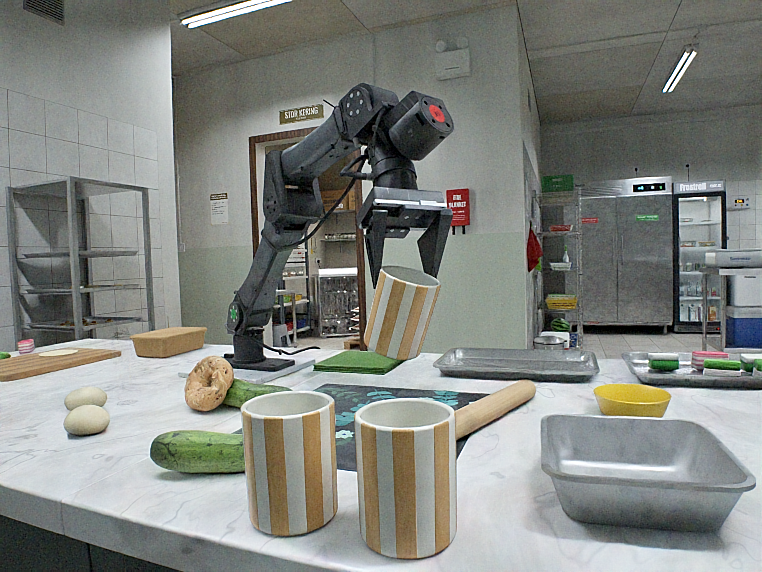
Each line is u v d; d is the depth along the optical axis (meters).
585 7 3.650
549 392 0.777
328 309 6.738
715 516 0.349
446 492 0.356
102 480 0.494
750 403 0.667
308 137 0.765
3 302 2.299
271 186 0.823
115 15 2.909
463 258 3.868
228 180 4.615
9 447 0.587
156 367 1.068
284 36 4.026
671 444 0.476
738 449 0.514
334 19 3.770
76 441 0.609
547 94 5.708
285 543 0.377
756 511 0.386
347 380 0.906
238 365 0.974
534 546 0.361
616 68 4.903
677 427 0.478
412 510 0.344
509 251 3.739
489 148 3.745
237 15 3.633
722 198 5.795
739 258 4.257
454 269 3.898
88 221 2.723
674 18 3.810
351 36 4.079
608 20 3.861
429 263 0.646
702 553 0.336
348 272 6.769
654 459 0.478
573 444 0.504
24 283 2.400
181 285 4.892
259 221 4.537
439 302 3.958
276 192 0.811
